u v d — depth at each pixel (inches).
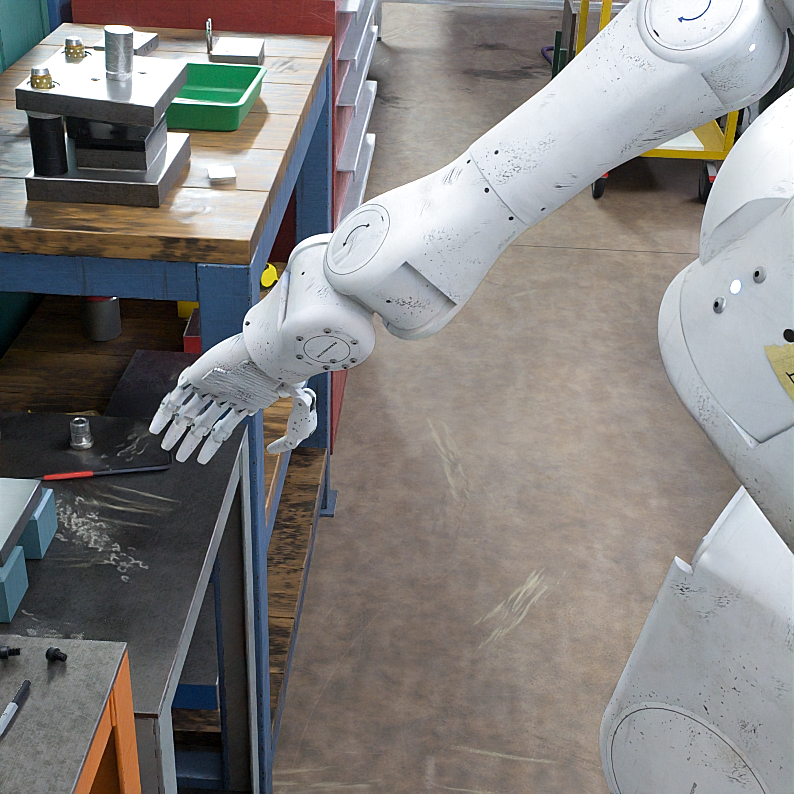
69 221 53.23
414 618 88.49
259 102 69.21
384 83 207.59
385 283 37.89
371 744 77.86
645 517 100.32
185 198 56.06
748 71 34.81
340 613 88.70
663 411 115.30
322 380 93.32
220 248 52.42
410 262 37.28
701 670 29.61
